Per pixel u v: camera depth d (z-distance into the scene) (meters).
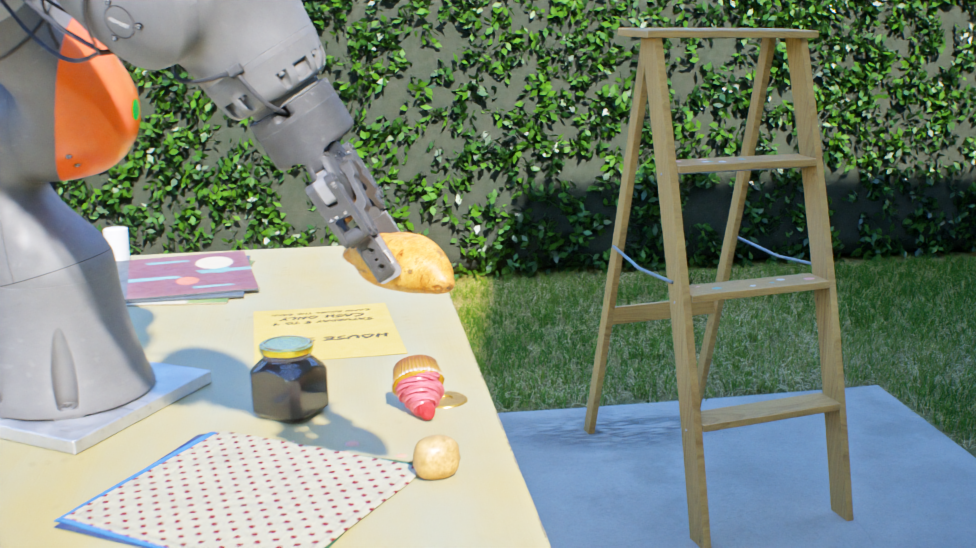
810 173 2.718
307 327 1.739
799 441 3.189
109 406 1.330
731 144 5.105
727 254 3.098
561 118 5.011
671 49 5.002
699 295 2.572
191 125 4.783
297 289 1.971
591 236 5.163
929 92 5.191
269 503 1.116
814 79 5.128
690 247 5.250
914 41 5.150
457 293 4.863
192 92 4.757
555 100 4.976
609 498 2.858
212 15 0.831
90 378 1.319
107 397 1.330
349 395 1.441
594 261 5.168
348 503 1.117
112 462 1.224
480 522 1.085
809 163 2.677
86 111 1.244
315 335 1.697
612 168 5.099
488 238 5.099
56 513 1.093
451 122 4.948
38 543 1.027
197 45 0.843
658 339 4.105
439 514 1.103
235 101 0.876
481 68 4.886
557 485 2.942
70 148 1.266
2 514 1.086
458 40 4.864
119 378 1.349
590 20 4.921
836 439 2.703
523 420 3.404
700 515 2.565
